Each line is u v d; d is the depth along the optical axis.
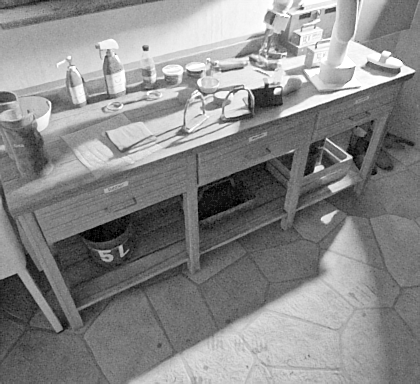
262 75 1.880
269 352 1.749
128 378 1.674
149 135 1.499
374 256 2.132
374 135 2.184
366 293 1.964
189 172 1.572
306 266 2.089
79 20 1.581
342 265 2.090
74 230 1.432
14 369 1.708
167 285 2.013
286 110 1.644
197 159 1.588
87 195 1.364
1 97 1.338
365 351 1.747
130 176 1.397
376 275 2.041
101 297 1.796
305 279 2.030
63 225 1.392
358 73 1.883
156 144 1.476
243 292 1.977
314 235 2.246
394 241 2.207
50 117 1.627
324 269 2.073
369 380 1.656
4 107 1.275
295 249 2.174
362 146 2.661
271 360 1.722
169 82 1.812
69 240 2.048
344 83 1.783
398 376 1.666
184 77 1.875
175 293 1.978
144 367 1.707
